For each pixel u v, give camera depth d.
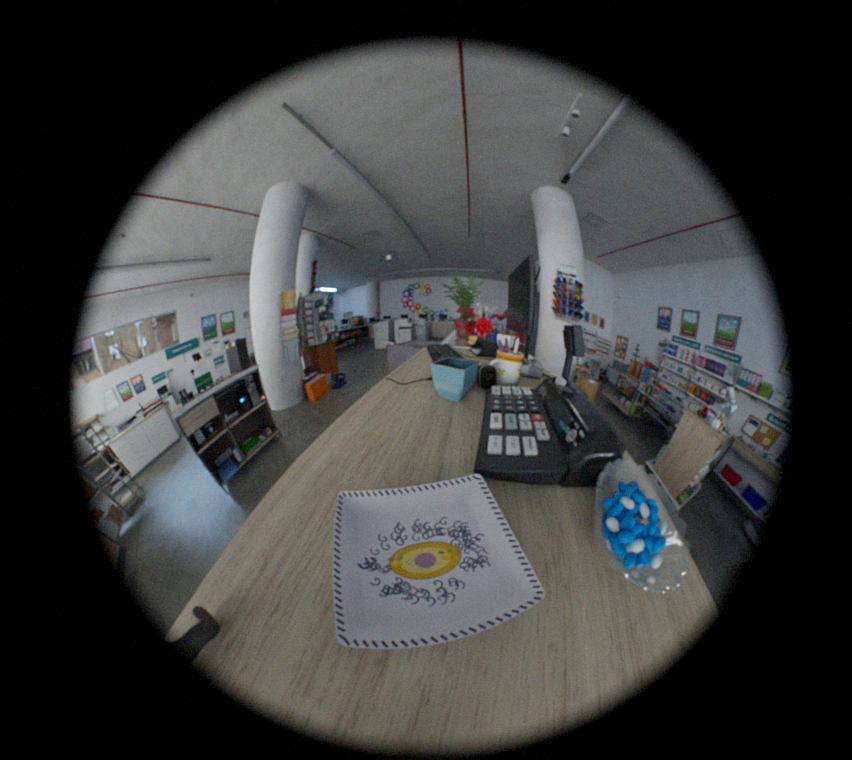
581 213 0.892
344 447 0.260
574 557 0.077
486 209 2.036
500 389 0.413
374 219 2.494
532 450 0.200
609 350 3.518
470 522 0.144
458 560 0.105
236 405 1.047
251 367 1.016
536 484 0.189
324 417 1.995
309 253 2.566
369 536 0.124
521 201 1.394
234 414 0.893
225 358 2.731
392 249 4.820
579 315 1.605
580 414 0.193
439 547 0.119
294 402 2.252
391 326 5.942
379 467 0.229
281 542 0.088
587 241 1.655
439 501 0.168
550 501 0.159
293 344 1.952
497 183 1.064
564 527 0.118
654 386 1.485
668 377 1.002
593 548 0.073
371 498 0.159
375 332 5.840
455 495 0.174
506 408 0.313
